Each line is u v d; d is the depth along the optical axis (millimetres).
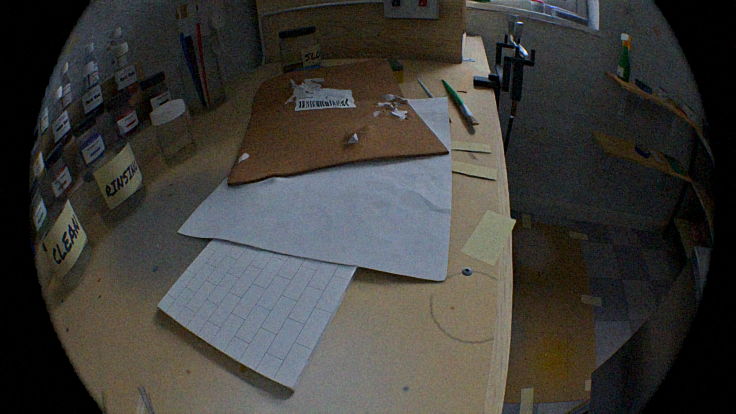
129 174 229
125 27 323
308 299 163
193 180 281
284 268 182
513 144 1344
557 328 957
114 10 271
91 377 90
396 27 599
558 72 1063
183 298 161
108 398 85
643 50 778
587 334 898
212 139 359
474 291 166
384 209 221
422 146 293
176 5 426
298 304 161
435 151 285
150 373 117
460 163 273
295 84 381
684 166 944
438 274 177
